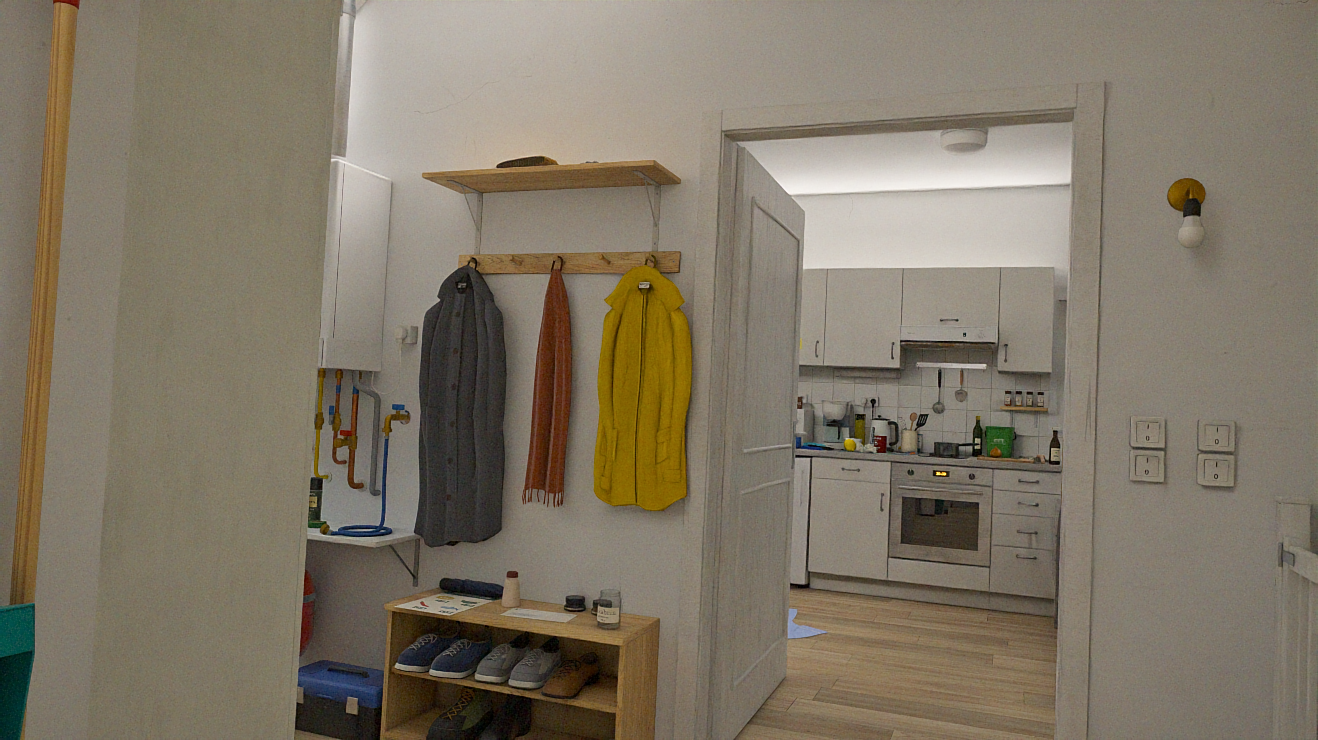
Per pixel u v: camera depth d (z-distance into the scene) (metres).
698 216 2.953
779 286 3.613
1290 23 2.402
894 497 5.725
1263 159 2.407
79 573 1.124
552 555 3.088
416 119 3.391
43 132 1.067
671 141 3.017
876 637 4.739
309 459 1.696
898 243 6.373
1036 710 3.670
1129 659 2.453
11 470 1.044
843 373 6.375
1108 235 2.530
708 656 2.955
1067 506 2.516
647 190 2.938
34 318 1.010
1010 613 5.481
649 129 3.049
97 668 1.312
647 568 2.963
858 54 2.810
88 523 1.133
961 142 4.896
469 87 3.315
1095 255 2.526
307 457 1.691
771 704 3.588
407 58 3.422
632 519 2.991
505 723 2.879
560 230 3.148
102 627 1.317
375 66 3.473
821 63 2.850
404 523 3.309
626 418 2.942
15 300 1.043
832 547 5.844
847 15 2.829
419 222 3.360
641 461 2.904
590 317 3.088
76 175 1.106
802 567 5.885
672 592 2.927
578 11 3.171
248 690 1.574
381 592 3.328
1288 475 2.347
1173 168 2.482
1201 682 2.390
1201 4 2.480
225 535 1.518
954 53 2.707
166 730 1.423
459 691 3.176
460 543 3.220
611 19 3.123
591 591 3.029
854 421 6.405
